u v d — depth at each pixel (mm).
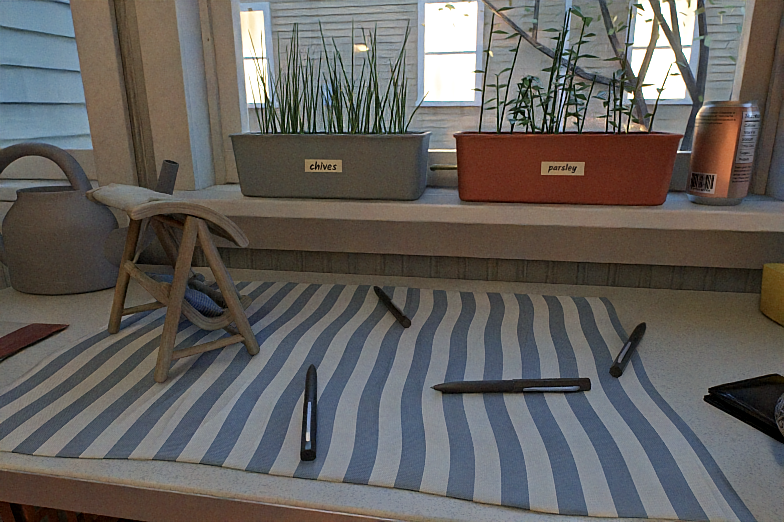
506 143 649
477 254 752
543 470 364
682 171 745
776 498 338
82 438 403
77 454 384
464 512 328
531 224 657
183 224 516
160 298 542
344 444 394
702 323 610
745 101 608
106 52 769
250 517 346
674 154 621
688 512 325
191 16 775
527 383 462
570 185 652
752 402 424
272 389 472
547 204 665
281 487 351
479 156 660
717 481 351
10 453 388
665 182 632
